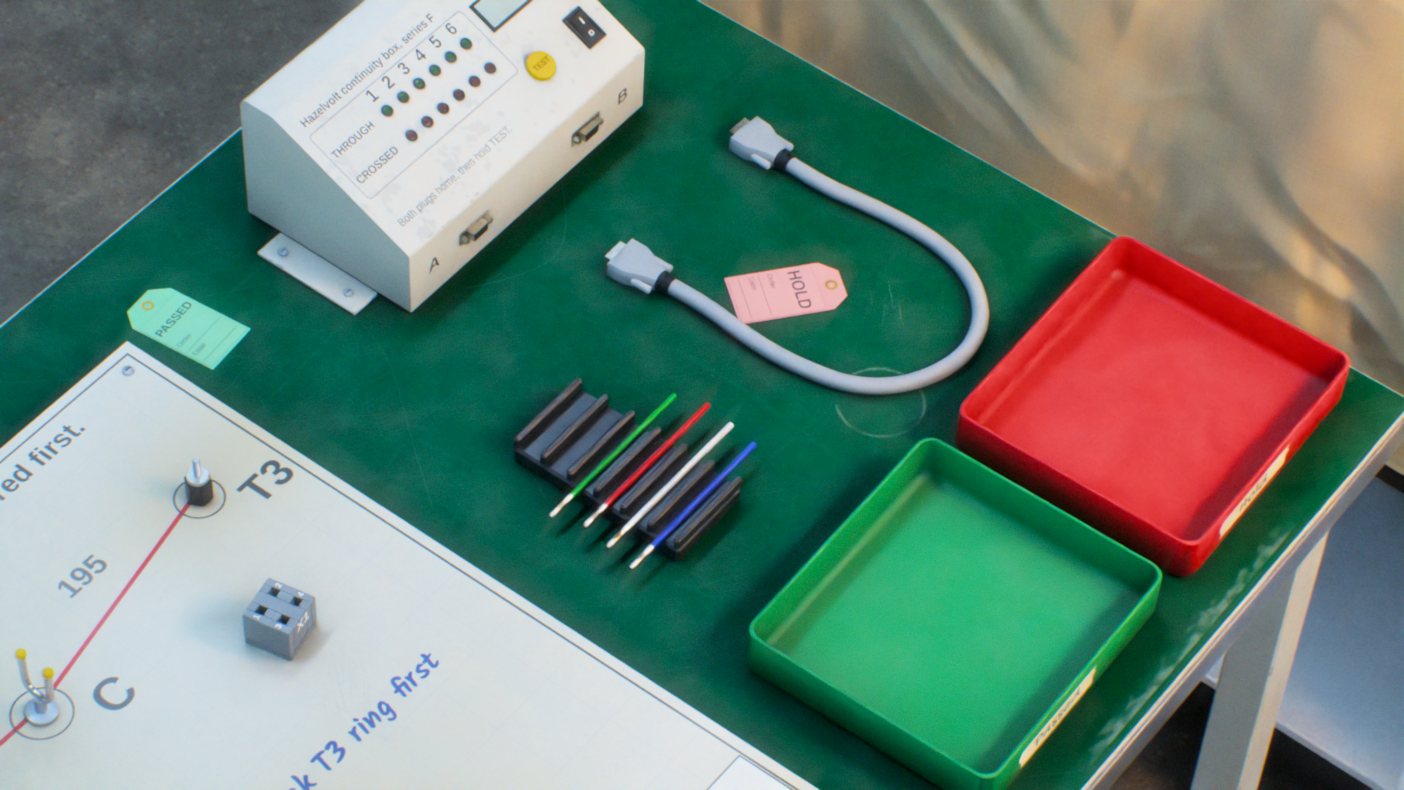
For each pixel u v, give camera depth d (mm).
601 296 2611
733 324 2583
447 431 2528
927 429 2545
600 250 2639
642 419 2541
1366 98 2533
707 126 2721
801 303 2612
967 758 2368
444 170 2581
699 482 2485
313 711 2354
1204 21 2601
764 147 2689
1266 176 2642
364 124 2570
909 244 2654
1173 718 3447
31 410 2525
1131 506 2504
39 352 2558
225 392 2542
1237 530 2499
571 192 2673
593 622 2430
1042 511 2464
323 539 2442
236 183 2666
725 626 2432
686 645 2421
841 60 2906
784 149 2689
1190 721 3446
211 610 2402
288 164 2570
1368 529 3303
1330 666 3205
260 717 2350
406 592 2417
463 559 2436
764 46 2776
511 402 2546
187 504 2456
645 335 2589
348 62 2583
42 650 2376
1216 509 2505
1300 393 2574
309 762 2329
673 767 2338
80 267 2609
